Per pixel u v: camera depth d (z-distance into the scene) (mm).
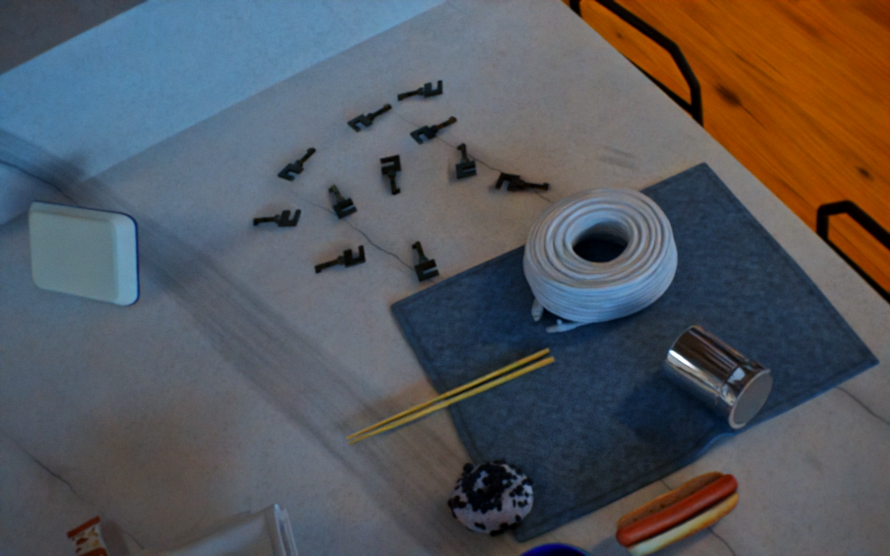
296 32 1691
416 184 1525
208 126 1699
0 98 1538
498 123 1568
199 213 1580
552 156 1506
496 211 1463
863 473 1124
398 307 1390
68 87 1577
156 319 1468
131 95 1631
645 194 1423
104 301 1489
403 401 1305
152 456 1328
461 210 1477
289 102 1694
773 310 1271
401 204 1507
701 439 1176
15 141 1590
